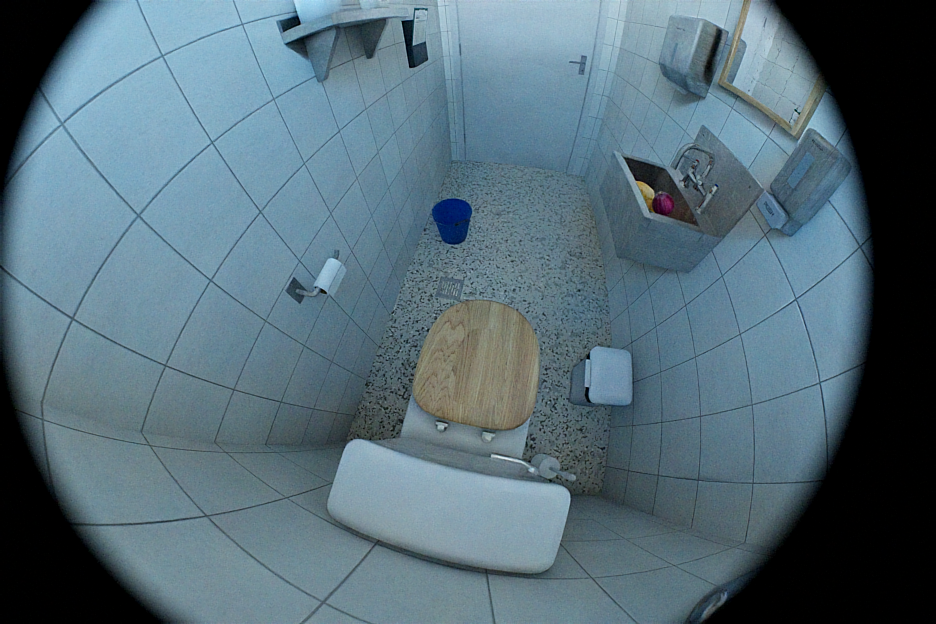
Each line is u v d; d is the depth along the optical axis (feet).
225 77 0.971
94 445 0.333
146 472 0.490
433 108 4.915
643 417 2.336
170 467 0.658
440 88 5.080
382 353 4.281
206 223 1.198
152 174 0.770
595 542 1.059
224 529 0.520
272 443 1.906
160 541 0.243
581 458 2.883
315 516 1.003
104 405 0.528
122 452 0.461
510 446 2.170
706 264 1.777
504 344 2.643
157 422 0.845
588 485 2.614
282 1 1.014
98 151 0.436
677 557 0.536
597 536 1.159
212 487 0.753
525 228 5.541
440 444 2.269
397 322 4.592
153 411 0.834
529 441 3.190
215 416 1.312
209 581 0.232
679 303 2.193
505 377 2.441
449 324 2.862
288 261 2.029
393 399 3.809
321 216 2.364
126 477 0.365
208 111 0.969
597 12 2.799
